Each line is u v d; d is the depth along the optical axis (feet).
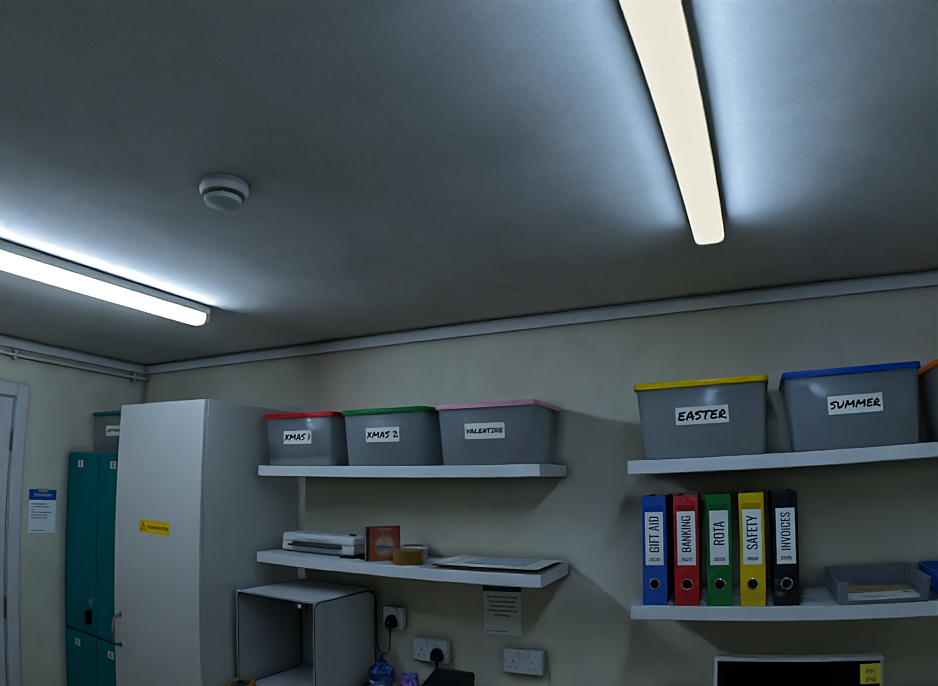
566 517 6.859
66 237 4.732
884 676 5.067
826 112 3.069
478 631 7.055
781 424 6.017
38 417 8.578
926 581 4.347
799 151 3.514
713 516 5.317
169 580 7.001
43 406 8.677
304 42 2.640
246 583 7.449
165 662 6.834
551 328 7.348
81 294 6.324
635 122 3.324
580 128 3.410
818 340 5.984
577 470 6.904
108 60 2.616
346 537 7.360
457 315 7.469
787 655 5.175
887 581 5.208
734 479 6.134
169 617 6.910
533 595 6.852
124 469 7.726
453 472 6.493
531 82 2.987
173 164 3.689
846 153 3.482
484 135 3.501
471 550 7.286
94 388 9.582
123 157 3.546
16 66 2.543
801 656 5.086
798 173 3.794
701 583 5.779
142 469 7.546
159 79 2.816
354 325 7.913
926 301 5.526
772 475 5.968
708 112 3.180
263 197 4.236
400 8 2.447
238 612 7.052
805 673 4.998
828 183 3.899
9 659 7.460
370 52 2.739
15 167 3.512
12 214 4.200
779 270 5.732
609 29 2.565
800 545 5.711
